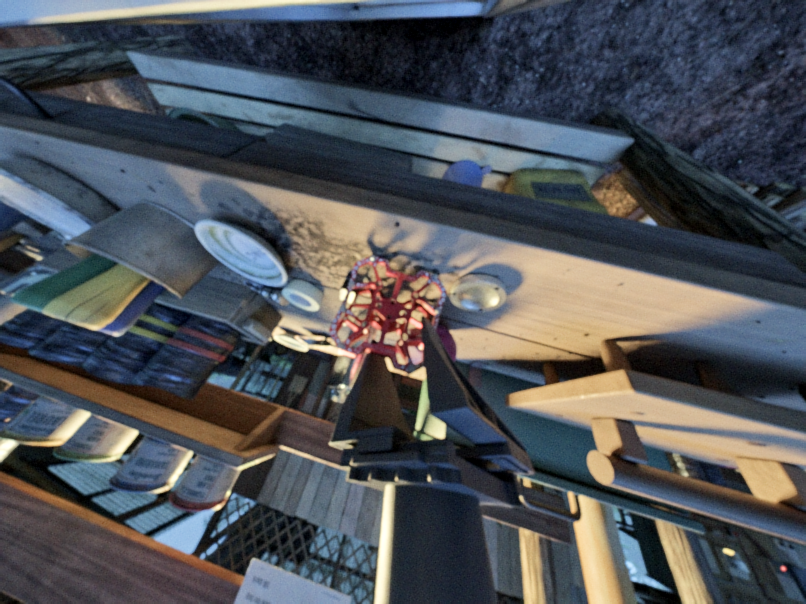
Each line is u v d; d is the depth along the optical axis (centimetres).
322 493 239.2
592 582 49.0
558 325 20.2
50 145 17.7
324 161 25.2
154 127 26.8
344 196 15.2
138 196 20.6
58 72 44.9
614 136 43.3
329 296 28.6
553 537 41.7
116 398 43.5
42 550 35.2
